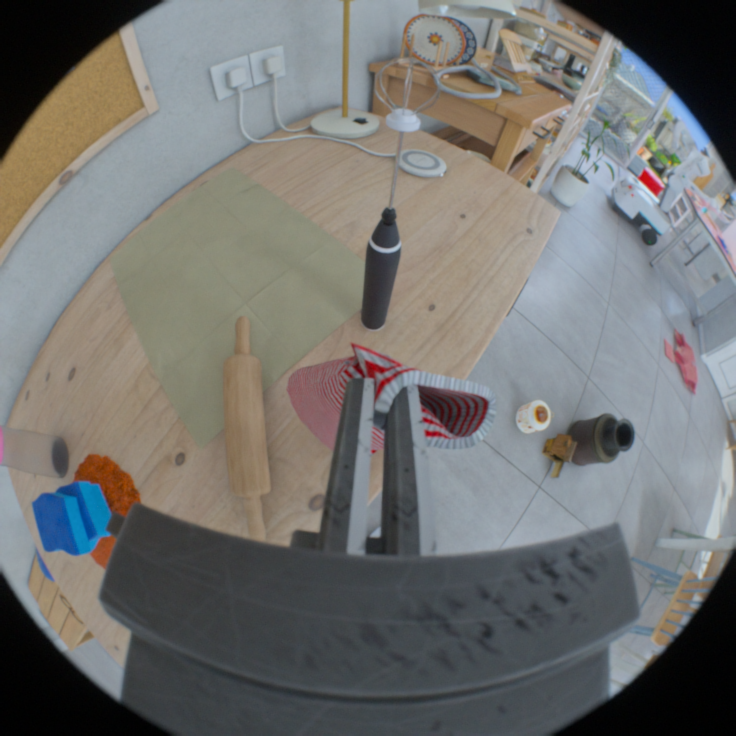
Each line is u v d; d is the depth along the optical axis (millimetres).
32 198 155
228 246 369
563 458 921
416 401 84
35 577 300
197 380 307
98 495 219
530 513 930
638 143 1694
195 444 284
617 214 1658
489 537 903
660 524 846
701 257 1523
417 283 357
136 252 370
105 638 157
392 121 109
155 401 296
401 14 339
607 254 1429
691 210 870
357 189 414
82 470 252
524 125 407
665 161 2468
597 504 927
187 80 247
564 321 1213
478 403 116
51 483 237
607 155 2274
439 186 428
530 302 1233
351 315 338
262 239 374
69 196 228
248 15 186
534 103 457
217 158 450
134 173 318
